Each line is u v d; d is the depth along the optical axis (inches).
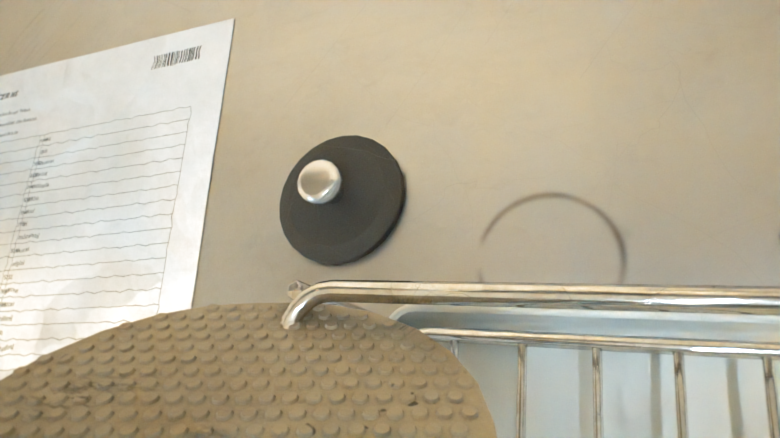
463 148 9.53
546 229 8.58
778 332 6.86
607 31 9.27
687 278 7.67
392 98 10.37
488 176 9.20
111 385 4.07
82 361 4.35
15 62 15.17
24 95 14.45
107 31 14.14
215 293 10.39
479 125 9.56
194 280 10.63
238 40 12.33
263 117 11.35
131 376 4.19
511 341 7.00
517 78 9.59
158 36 13.36
